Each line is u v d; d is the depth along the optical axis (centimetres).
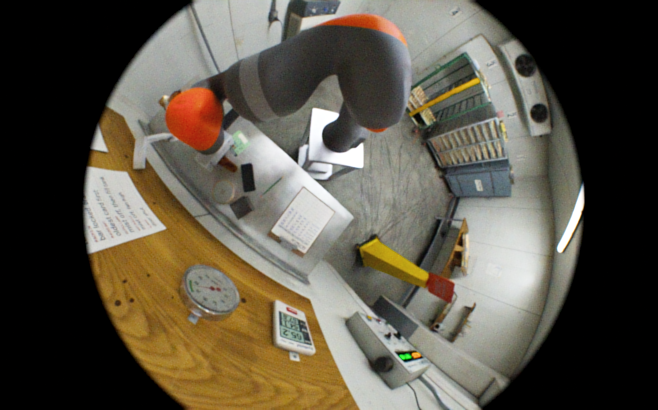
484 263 146.9
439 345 90.9
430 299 187.7
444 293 80.8
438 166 239.2
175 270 15.4
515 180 149.9
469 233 202.7
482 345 71.5
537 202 94.2
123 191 10.4
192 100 13.7
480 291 126.7
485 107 119.0
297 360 18.0
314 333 30.7
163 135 23.0
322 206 74.2
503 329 62.7
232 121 53.3
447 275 175.8
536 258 70.0
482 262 151.0
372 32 10.3
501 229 146.8
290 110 20.5
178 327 8.4
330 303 61.7
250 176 58.5
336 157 86.9
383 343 32.2
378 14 94.5
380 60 12.5
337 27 10.4
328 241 76.8
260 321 22.9
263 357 14.7
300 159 142.3
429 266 222.8
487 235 167.1
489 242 157.4
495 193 167.5
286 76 14.6
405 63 12.8
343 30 10.7
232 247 43.7
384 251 155.0
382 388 18.2
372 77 14.3
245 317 20.9
